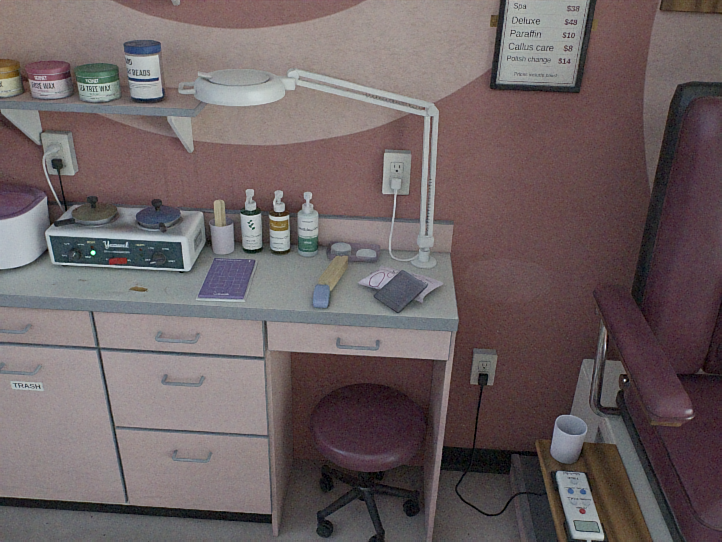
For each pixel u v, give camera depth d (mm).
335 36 1740
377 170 1907
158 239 1791
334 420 2030
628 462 1639
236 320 1743
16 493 2098
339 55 1762
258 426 1911
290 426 2317
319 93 1813
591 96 1776
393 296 1732
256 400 1867
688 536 1341
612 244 1976
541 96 1784
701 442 1466
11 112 1744
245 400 1869
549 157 1862
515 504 2258
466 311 2113
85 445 1984
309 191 1949
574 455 1593
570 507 1464
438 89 1790
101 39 1777
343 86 1648
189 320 1751
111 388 1875
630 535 1432
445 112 1818
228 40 1760
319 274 1866
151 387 1865
